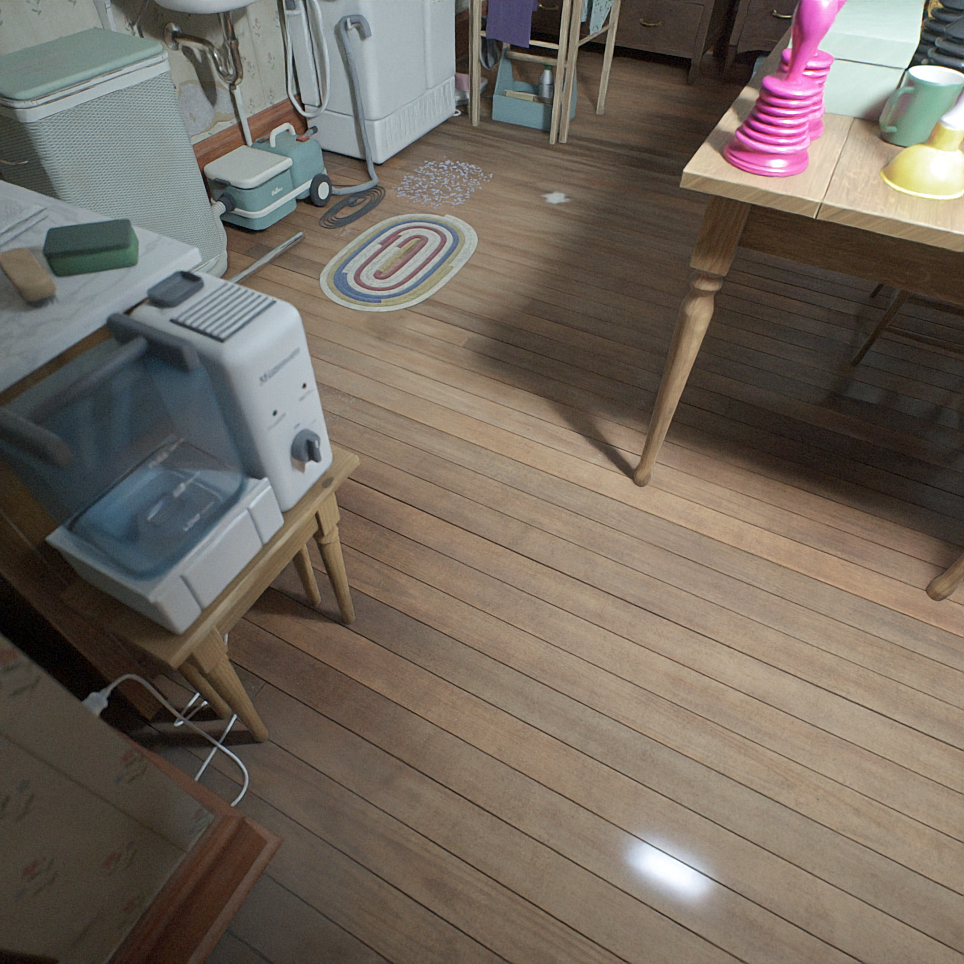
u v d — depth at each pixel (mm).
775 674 1232
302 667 1229
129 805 687
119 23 1903
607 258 2209
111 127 1641
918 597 1348
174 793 758
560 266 2171
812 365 1844
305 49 2422
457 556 1400
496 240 2278
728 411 1713
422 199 2471
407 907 980
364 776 1102
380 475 1550
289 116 2594
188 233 1965
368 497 1505
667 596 1341
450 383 1773
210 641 852
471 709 1181
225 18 1912
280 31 2425
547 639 1274
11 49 1689
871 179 943
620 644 1269
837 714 1183
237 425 749
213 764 1112
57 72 1521
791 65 883
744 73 3453
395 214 2392
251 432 752
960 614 1323
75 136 1574
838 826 1061
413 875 1008
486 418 1684
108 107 1615
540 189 2538
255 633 1274
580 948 950
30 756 537
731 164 968
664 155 2760
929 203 896
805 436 1656
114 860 700
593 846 1037
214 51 2017
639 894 995
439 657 1246
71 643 894
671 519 1474
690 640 1277
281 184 2224
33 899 606
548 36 3834
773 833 1053
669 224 2369
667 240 2293
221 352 676
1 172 1774
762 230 1020
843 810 1077
